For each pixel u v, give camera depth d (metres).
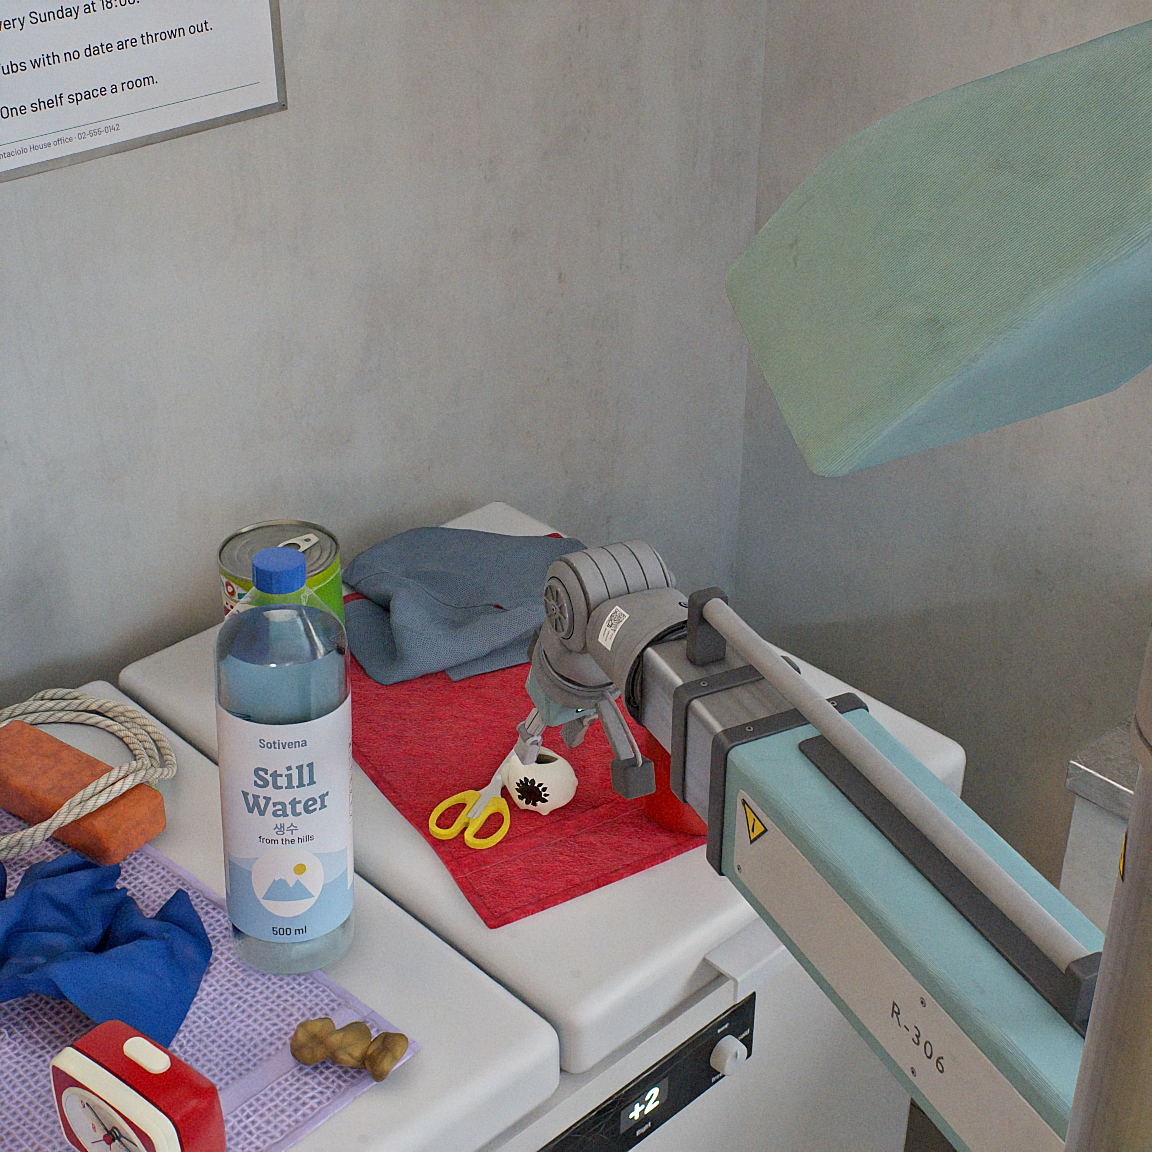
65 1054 1.115
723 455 2.336
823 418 0.398
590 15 1.883
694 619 1.097
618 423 2.165
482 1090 1.207
